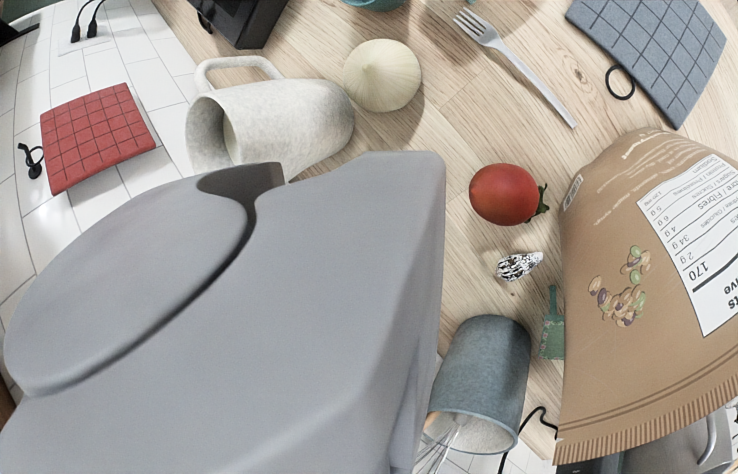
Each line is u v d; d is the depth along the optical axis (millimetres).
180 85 345
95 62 237
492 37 192
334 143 288
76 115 183
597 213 152
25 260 117
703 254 61
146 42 324
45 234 145
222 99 173
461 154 267
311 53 287
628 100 157
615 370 82
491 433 268
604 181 160
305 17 265
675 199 88
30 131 139
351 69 214
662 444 130
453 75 232
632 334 83
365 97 226
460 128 255
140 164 259
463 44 212
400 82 212
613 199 140
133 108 247
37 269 127
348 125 295
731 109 75
